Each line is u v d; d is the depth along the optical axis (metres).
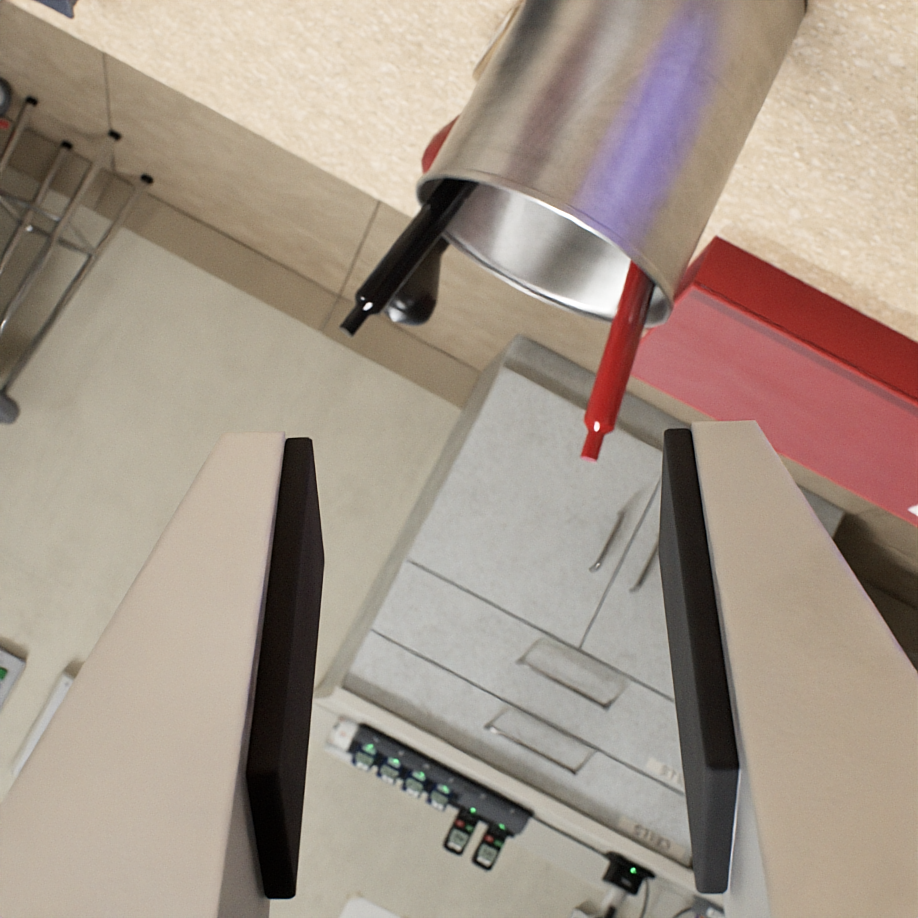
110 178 4.359
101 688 0.114
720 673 0.115
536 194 0.484
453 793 3.969
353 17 0.701
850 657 0.113
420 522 3.904
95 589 4.229
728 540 0.123
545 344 3.930
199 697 0.113
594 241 0.559
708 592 0.121
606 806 3.777
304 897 4.189
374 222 3.721
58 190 4.339
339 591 4.297
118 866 0.102
